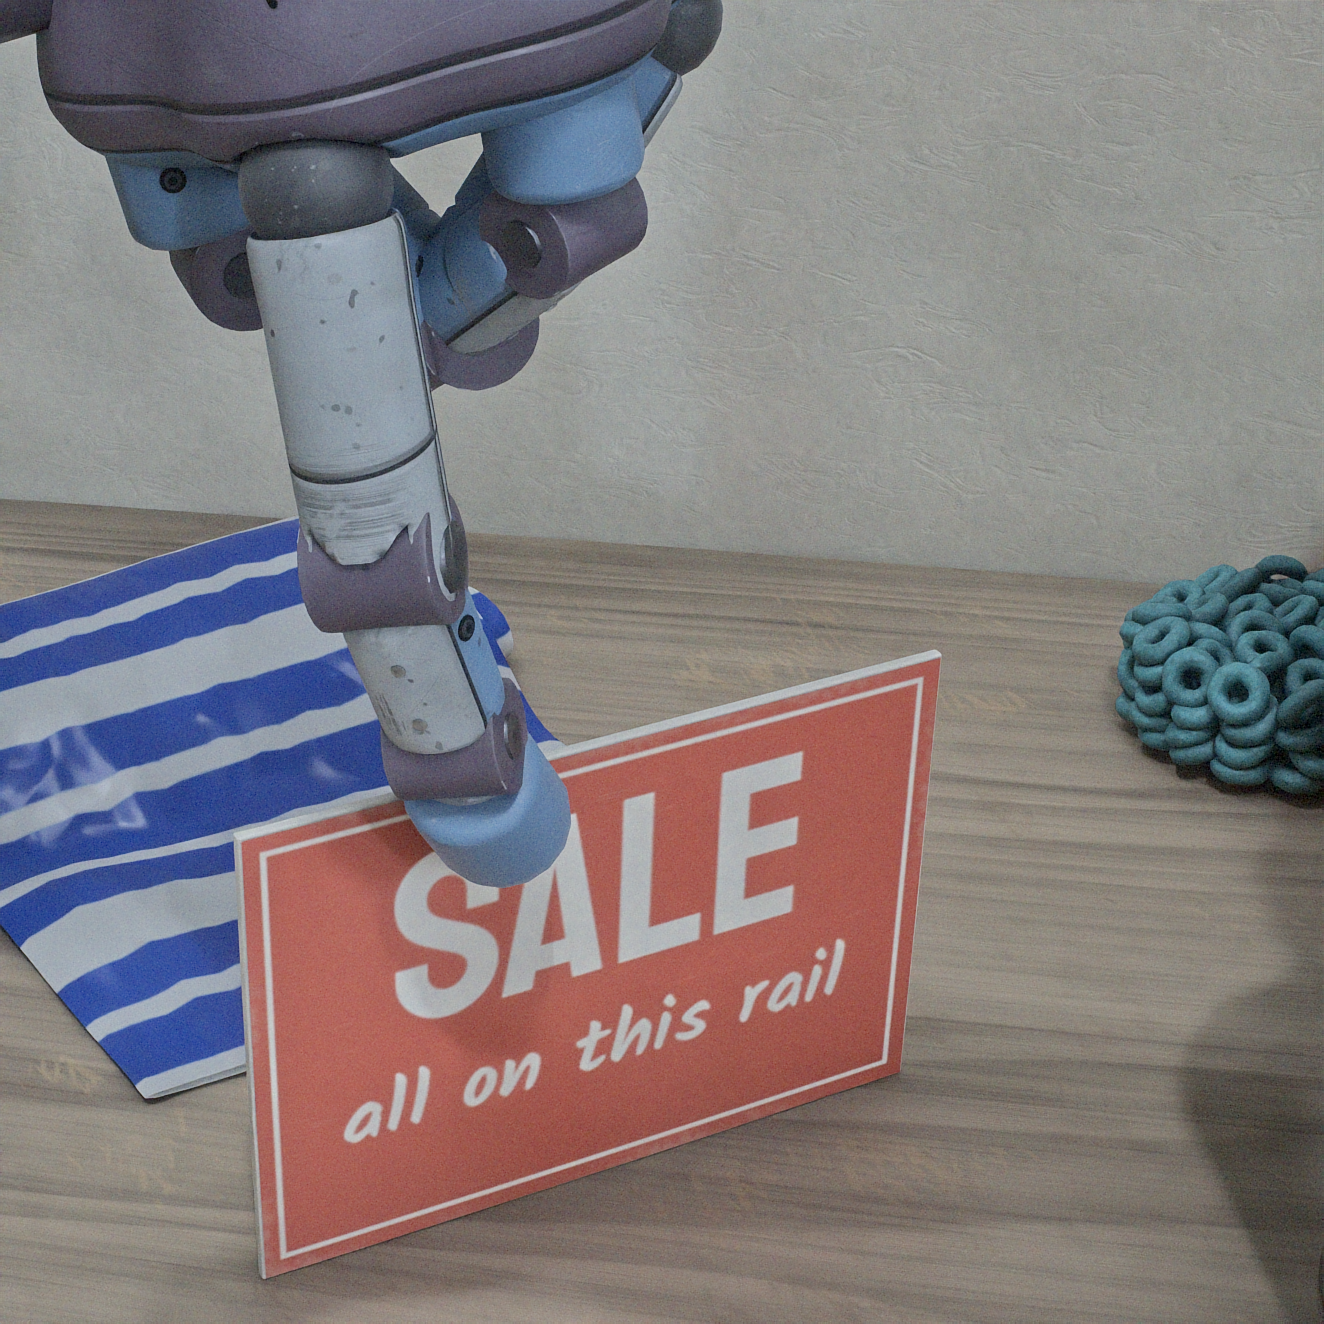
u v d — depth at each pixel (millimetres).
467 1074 464
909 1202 480
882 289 697
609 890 460
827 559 724
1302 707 590
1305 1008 531
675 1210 480
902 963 502
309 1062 447
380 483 371
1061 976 544
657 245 706
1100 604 696
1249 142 661
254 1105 445
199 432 757
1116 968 546
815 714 464
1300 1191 479
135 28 365
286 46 353
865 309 700
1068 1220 474
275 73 354
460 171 710
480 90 363
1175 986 539
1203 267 676
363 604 378
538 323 413
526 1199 483
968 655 672
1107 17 657
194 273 394
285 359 369
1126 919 562
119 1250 471
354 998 445
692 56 405
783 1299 457
